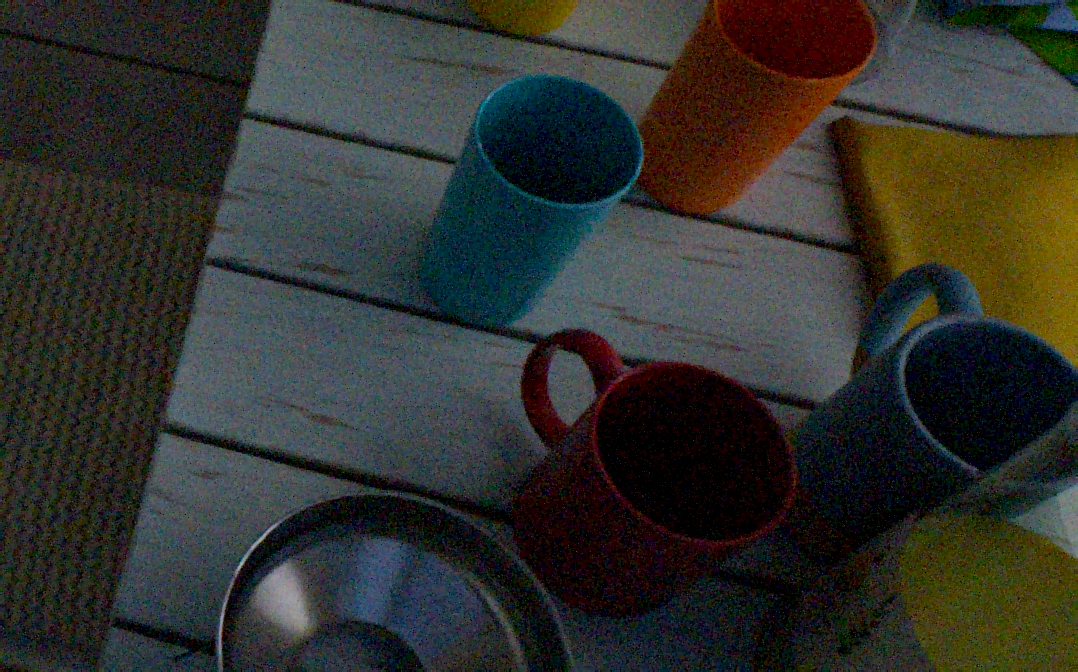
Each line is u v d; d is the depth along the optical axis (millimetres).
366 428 632
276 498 614
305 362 650
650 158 681
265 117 727
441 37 752
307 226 689
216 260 682
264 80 737
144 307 929
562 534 557
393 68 741
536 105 606
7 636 876
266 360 650
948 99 726
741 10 647
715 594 590
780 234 688
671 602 588
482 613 550
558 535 560
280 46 749
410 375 645
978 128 718
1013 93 728
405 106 727
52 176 1015
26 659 873
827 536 582
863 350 614
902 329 607
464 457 624
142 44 1713
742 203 694
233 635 544
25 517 841
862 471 546
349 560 566
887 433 527
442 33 753
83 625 836
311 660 577
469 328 659
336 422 633
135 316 926
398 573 564
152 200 989
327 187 701
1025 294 660
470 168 582
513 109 608
